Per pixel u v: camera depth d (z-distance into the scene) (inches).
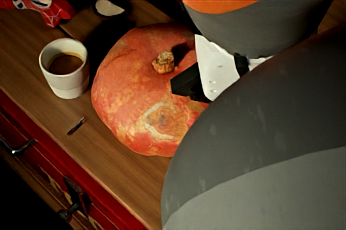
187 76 20.10
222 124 7.57
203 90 20.17
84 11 34.73
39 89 31.82
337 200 6.36
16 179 64.44
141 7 34.80
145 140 26.90
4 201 63.04
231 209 7.00
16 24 34.34
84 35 33.75
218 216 7.12
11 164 42.86
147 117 26.75
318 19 14.40
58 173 33.07
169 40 28.45
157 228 27.53
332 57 7.30
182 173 7.92
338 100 6.87
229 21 13.31
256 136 7.09
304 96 7.04
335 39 7.61
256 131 7.12
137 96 26.92
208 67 18.04
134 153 29.66
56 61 31.16
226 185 7.16
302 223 6.40
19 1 32.77
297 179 6.63
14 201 63.03
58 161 30.20
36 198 63.20
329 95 6.94
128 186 28.70
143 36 28.62
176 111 26.64
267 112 7.17
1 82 32.13
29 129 31.16
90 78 32.14
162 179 28.87
